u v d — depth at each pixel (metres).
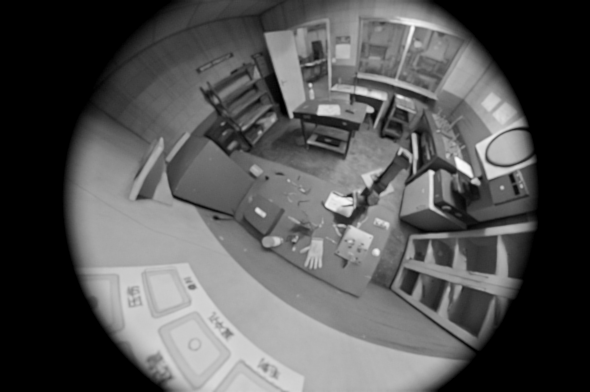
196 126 1.341
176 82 0.683
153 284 0.087
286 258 0.711
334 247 0.681
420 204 0.891
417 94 1.054
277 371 0.070
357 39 0.796
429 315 0.329
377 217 0.688
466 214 0.472
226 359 0.061
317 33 3.254
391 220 0.655
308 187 0.879
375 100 1.665
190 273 0.182
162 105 0.707
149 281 0.084
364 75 1.360
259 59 1.431
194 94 1.009
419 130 1.581
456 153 0.642
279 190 0.920
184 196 0.469
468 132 0.567
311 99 1.383
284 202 0.871
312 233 0.724
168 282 0.117
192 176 0.480
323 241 0.710
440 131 0.776
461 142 0.679
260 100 2.159
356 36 0.755
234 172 0.760
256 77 1.697
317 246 0.685
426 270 0.618
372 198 0.493
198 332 0.078
